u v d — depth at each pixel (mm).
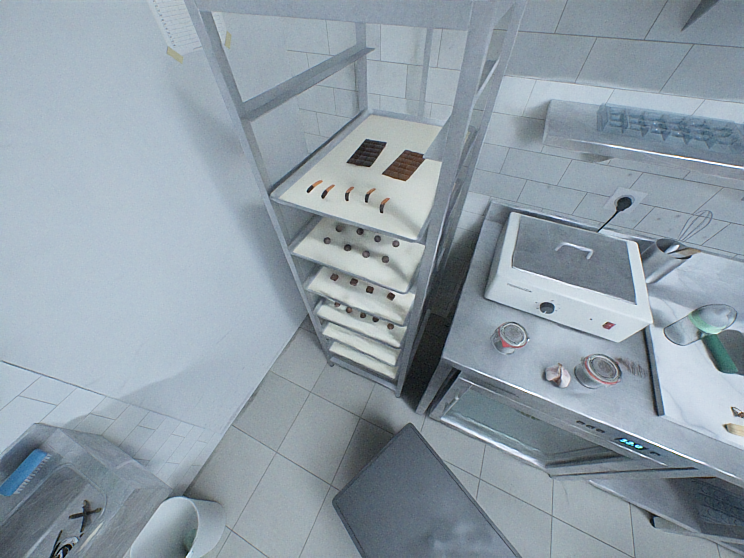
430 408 1522
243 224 1100
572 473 1105
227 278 1116
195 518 1243
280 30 965
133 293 798
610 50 683
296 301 1705
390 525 912
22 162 530
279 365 1685
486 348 798
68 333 686
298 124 1205
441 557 864
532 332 828
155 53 664
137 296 811
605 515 1235
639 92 715
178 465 1206
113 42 592
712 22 593
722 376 717
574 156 879
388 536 895
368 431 1455
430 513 930
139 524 692
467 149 833
